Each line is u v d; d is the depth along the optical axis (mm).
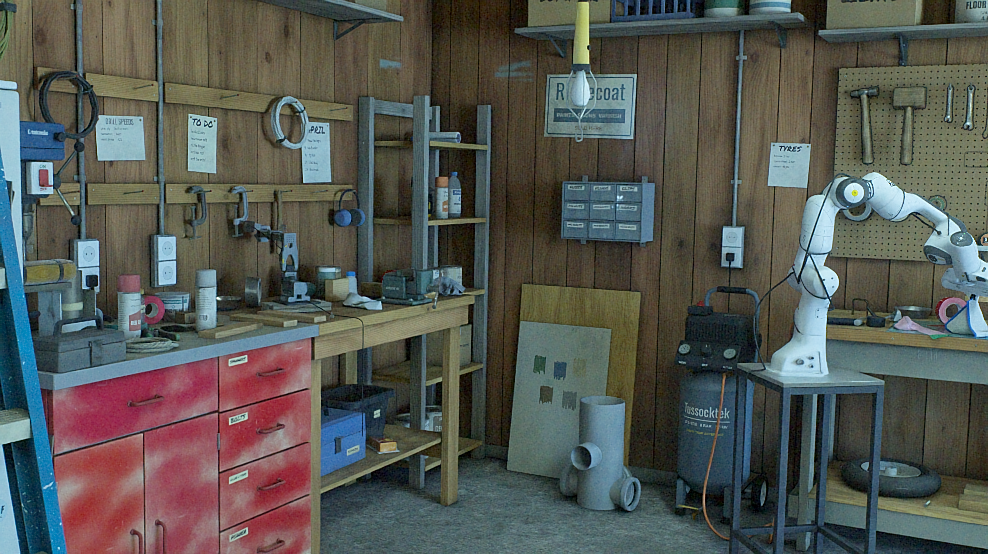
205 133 3895
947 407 4304
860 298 4432
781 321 4595
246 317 3525
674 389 4849
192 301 3891
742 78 4595
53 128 2763
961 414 4281
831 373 3688
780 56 4517
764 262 4610
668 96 4758
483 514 4428
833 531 4296
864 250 4385
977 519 3750
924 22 4236
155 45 3651
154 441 2905
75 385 2618
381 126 4947
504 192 5184
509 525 4294
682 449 4445
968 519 3764
